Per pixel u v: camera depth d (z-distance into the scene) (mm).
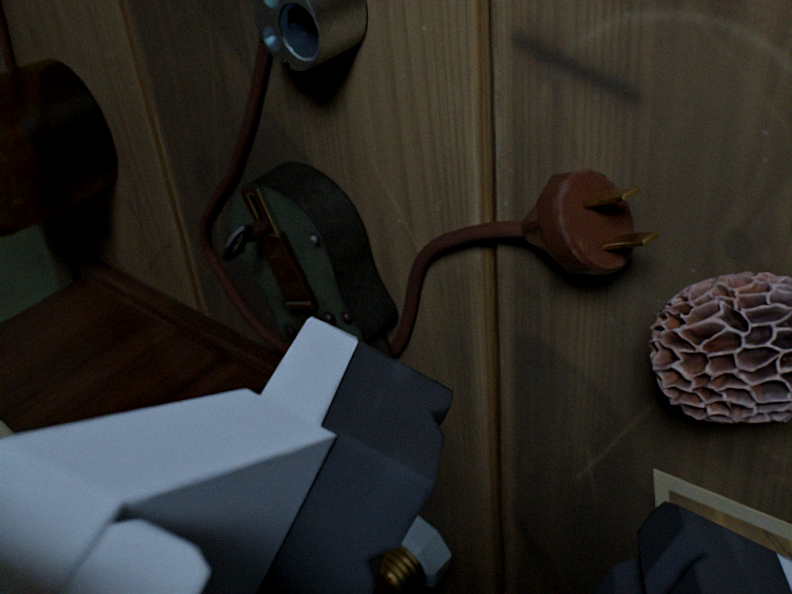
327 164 326
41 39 454
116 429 51
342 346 73
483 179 273
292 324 358
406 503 63
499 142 259
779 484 244
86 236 541
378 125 295
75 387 440
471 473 354
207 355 447
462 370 325
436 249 294
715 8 195
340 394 66
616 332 261
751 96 198
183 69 367
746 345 194
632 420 273
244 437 56
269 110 336
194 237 433
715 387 198
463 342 317
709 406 203
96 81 431
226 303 442
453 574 405
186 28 351
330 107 309
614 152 232
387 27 270
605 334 265
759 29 190
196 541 55
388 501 63
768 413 200
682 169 219
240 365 435
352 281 325
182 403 57
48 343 480
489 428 332
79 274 562
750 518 256
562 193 225
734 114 203
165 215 446
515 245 274
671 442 266
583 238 225
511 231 261
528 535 345
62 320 499
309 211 315
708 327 202
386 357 75
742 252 218
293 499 62
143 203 458
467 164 273
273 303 361
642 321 252
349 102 300
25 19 457
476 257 291
